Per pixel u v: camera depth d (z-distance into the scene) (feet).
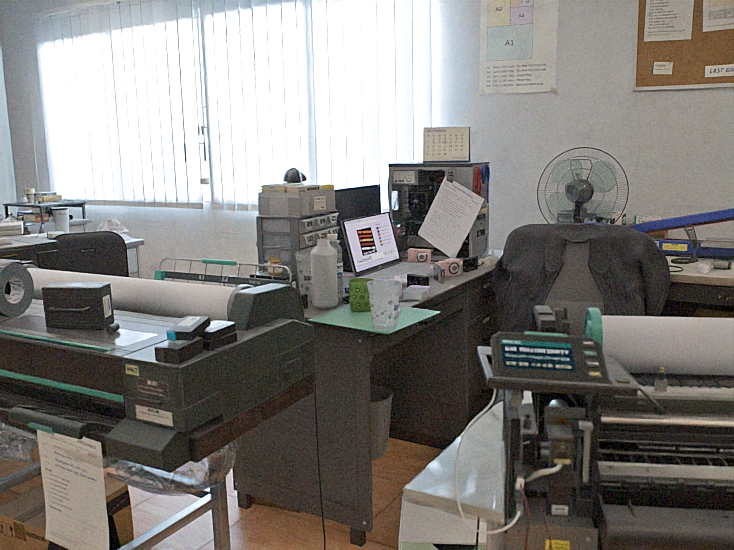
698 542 2.646
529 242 8.811
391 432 10.000
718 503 2.976
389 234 9.785
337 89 13.590
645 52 10.790
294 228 7.982
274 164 14.719
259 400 5.211
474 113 12.461
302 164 14.344
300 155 14.235
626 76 11.034
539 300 8.808
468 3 12.161
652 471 2.985
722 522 2.725
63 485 5.076
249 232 15.677
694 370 3.625
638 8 10.719
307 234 8.111
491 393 10.090
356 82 13.323
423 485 3.721
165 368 4.489
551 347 3.177
